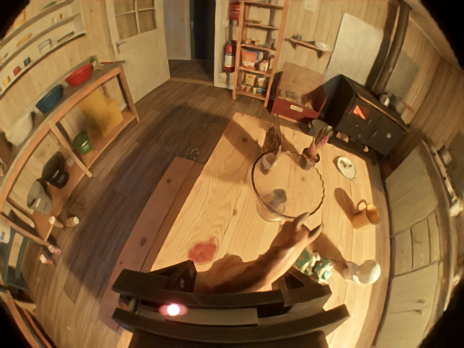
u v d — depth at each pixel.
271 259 0.075
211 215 0.488
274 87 2.155
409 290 0.416
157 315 0.052
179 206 0.812
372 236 0.434
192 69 2.988
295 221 0.085
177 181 0.897
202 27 2.710
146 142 1.671
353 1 0.619
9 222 0.348
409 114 1.211
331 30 1.134
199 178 0.562
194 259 0.408
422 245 0.520
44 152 1.001
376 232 1.128
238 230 0.464
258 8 1.277
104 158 1.521
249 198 0.527
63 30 0.535
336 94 1.652
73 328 0.442
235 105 2.142
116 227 1.114
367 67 1.214
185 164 0.968
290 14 1.205
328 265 0.361
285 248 0.075
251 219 0.485
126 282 0.062
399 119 1.047
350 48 1.166
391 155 1.794
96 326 0.567
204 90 2.381
